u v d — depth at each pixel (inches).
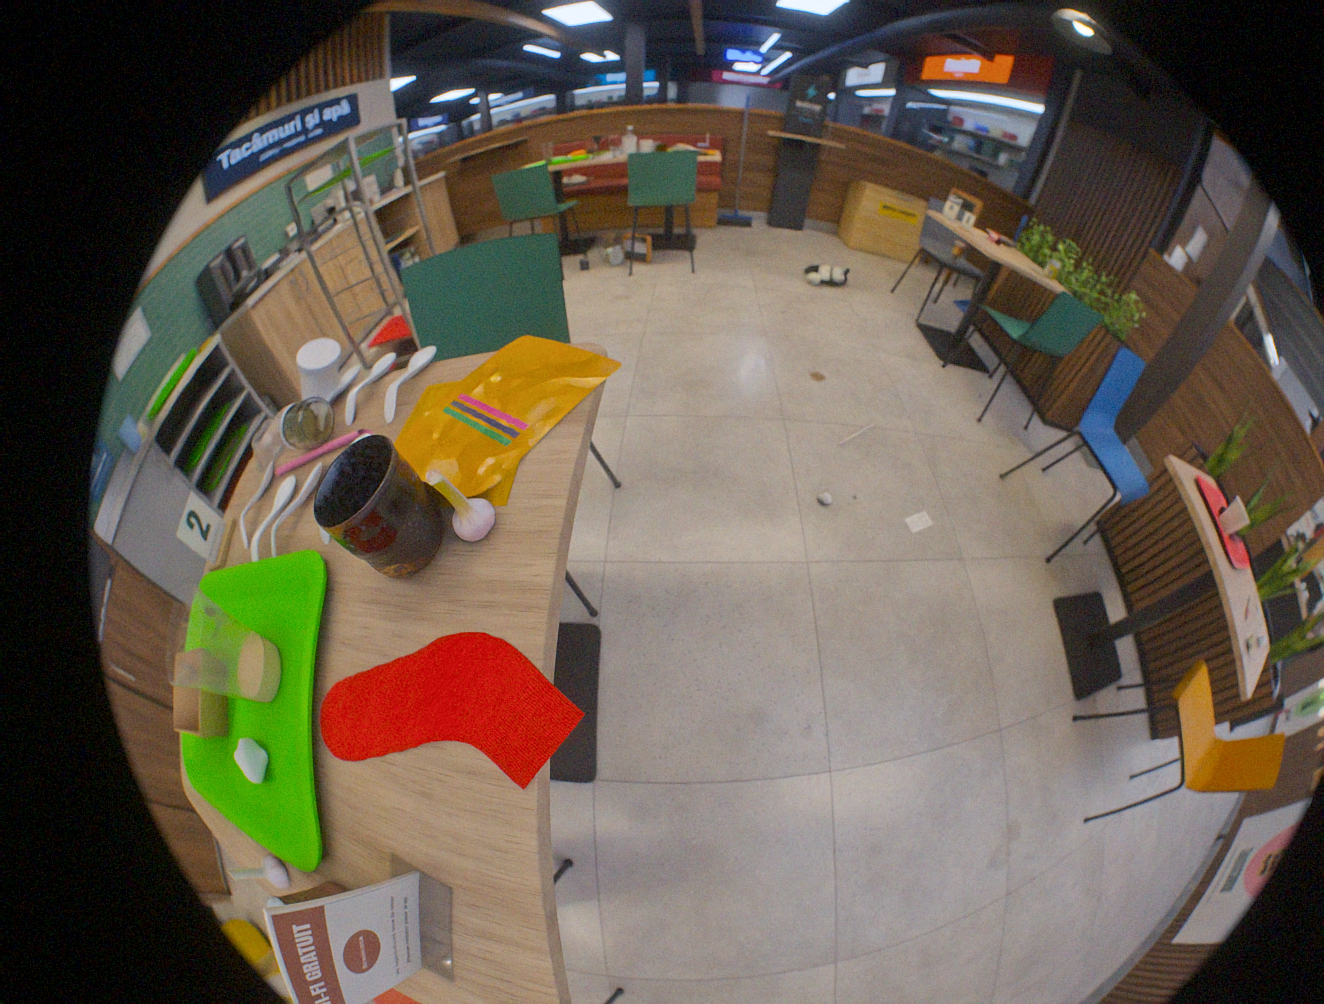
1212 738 15.54
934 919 23.46
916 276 100.21
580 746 31.39
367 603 8.87
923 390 64.02
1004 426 62.87
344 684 7.39
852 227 99.10
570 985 17.66
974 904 23.81
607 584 40.42
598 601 39.38
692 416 53.80
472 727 7.77
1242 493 31.28
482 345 25.71
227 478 27.30
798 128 73.66
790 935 23.50
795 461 51.28
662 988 19.11
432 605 9.26
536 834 6.79
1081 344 50.60
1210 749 14.66
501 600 9.66
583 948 20.76
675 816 29.59
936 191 89.82
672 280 76.79
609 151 64.01
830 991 19.21
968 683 37.82
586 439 13.30
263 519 9.40
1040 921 20.21
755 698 36.00
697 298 72.53
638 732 33.31
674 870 26.77
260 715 5.54
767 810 30.52
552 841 26.65
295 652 7.23
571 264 81.37
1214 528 17.16
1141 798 26.89
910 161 81.14
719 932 23.51
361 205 22.83
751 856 28.06
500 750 7.62
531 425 12.80
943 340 75.73
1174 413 52.46
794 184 92.99
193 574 18.22
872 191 84.35
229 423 31.78
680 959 21.43
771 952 22.37
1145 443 65.62
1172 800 24.61
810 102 64.36
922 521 48.49
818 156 85.19
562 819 27.99
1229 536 17.13
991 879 25.31
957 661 39.13
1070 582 46.19
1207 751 14.84
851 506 48.48
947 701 36.71
